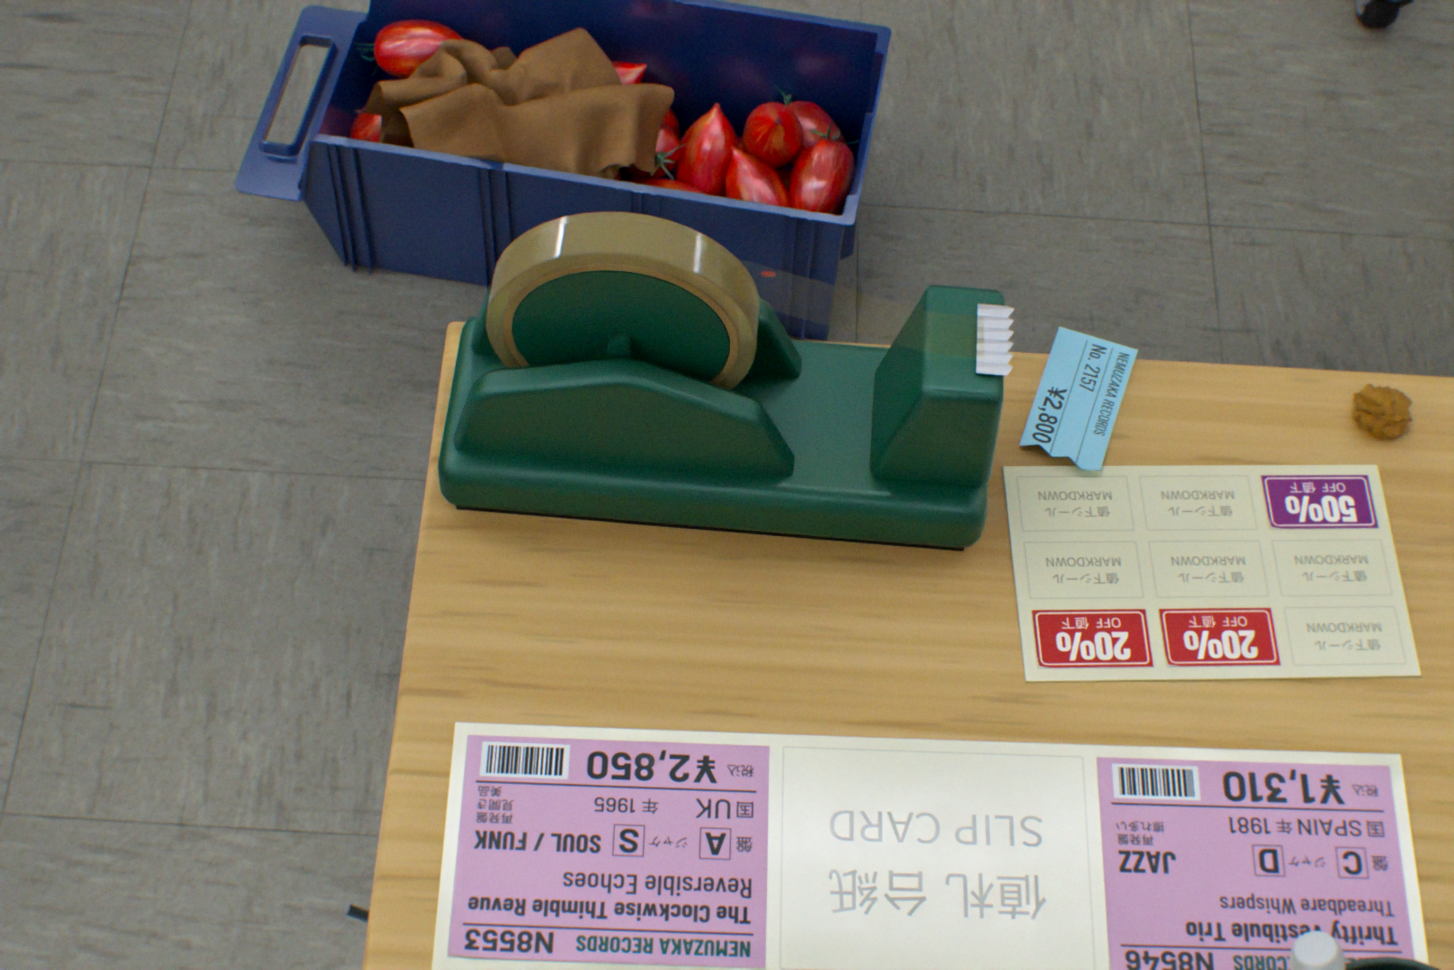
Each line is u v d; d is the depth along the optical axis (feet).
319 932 5.286
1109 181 6.612
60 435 5.994
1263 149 6.705
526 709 2.683
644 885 2.564
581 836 2.593
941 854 2.601
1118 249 6.477
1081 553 2.825
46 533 5.832
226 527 5.864
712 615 2.761
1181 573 2.815
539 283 2.574
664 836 2.597
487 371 2.819
